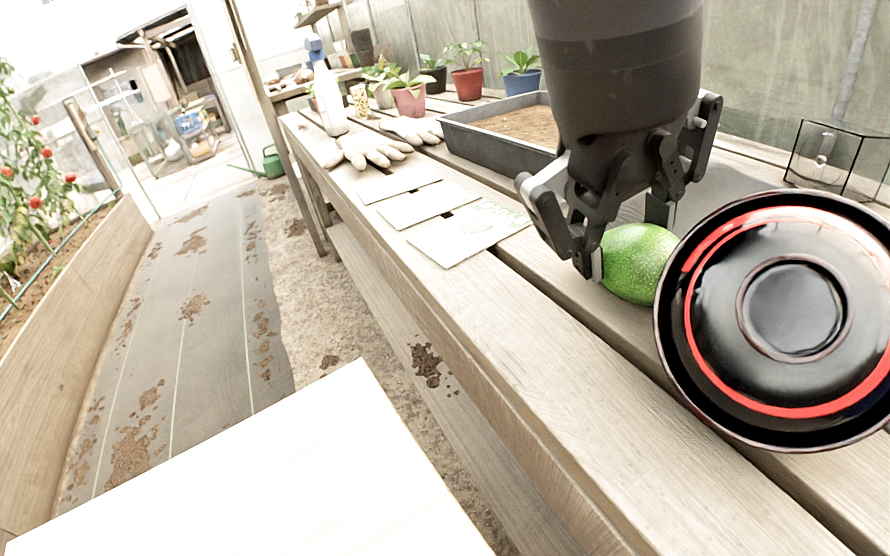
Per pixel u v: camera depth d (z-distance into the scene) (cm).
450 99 95.0
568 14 11.7
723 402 14.2
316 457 25.8
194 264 202.0
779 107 49.6
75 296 143.6
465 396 79.9
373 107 105.6
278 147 143.9
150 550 20.6
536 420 19.8
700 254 16.0
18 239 136.9
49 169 178.8
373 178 53.7
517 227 34.9
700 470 14.9
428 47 150.4
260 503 23.2
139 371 132.8
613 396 19.3
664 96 12.7
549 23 12.7
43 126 656.5
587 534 18.8
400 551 19.8
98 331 152.8
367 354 122.1
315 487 23.9
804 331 11.4
